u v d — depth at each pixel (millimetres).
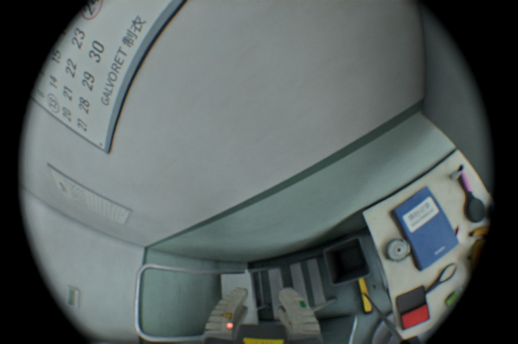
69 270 271
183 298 758
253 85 143
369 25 81
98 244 504
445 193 265
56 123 95
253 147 214
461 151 90
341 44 106
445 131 117
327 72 133
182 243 638
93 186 234
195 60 113
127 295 486
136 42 77
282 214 426
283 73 135
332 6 74
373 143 228
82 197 258
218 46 106
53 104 70
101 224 447
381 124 192
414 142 232
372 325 523
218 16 83
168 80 123
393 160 279
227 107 161
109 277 461
